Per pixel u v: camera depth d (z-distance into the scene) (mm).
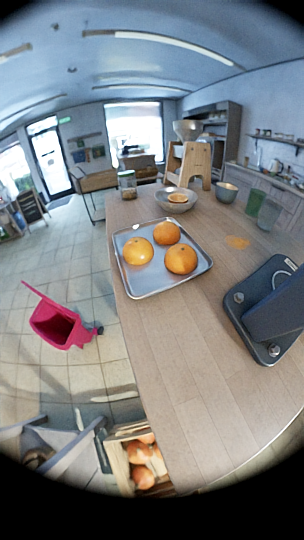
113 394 466
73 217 2336
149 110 2651
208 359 124
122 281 246
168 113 2795
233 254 272
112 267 275
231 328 153
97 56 640
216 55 532
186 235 325
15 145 1928
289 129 762
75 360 632
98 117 2413
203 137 2002
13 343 601
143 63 913
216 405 70
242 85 941
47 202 3328
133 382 542
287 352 90
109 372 593
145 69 1070
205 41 424
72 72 803
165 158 3761
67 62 588
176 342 153
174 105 2649
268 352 95
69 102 1704
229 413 56
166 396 91
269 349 97
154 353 142
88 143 2787
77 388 464
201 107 1642
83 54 546
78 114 2180
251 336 122
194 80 1342
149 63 919
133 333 168
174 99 2464
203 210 433
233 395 74
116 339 799
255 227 342
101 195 3070
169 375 115
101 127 2620
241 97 1094
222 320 167
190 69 1015
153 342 156
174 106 2671
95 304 1038
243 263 248
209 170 513
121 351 725
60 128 2236
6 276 1222
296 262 214
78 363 618
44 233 2007
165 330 169
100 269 1353
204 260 265
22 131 1810
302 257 220
